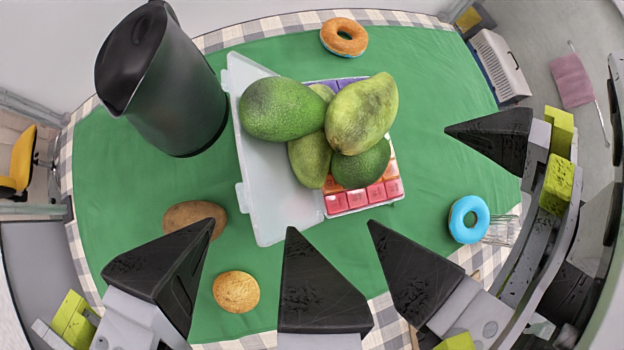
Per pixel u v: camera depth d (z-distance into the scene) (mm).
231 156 335
